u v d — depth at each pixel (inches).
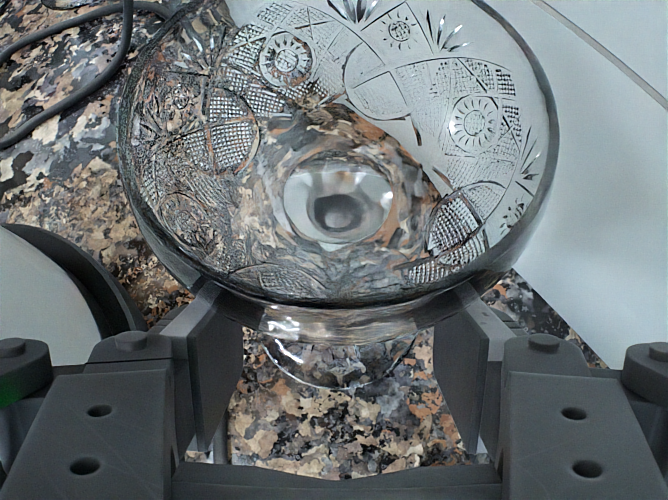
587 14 4.40
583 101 5.23
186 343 3.03
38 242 8.41
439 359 4.27
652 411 2.34
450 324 3.88
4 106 10.68
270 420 8.01
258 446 7.84
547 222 7.27
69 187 9.73
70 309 6.58
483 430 3.05
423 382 8.26
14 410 2.33
